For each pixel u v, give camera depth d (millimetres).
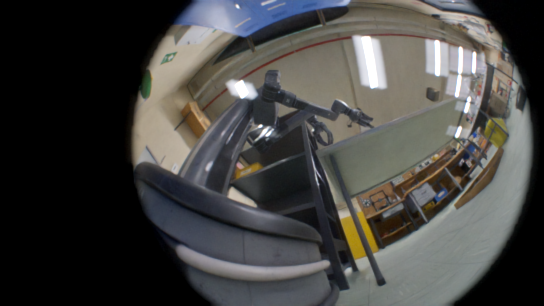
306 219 798
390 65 2876
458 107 860
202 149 271
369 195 2880
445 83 3396
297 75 2567
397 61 2818
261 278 56
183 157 1156
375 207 2613
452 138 1239
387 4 1381
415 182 2698
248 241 89
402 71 3053
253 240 95
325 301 77
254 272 57
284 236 134
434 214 1937
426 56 2769
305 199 1187
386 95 3493
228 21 339
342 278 313
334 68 2676
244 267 55
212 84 1886
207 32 428
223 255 53
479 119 1591
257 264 74
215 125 385
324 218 552
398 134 818
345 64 2664
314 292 88
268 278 61
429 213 2013
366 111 3433
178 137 1084
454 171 2385
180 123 1154
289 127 811
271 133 759
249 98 734
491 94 1112
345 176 950
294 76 2562
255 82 2345
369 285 248
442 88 3665
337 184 994
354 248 1602
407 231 1947
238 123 549
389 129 727
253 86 2385
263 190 1122
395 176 1208
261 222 112
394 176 1212
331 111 771
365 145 792
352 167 901
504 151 278
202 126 1538
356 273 523
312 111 711
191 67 894
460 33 1837
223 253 55
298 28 1462
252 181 1004
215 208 77
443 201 2033
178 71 590
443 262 132
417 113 728
